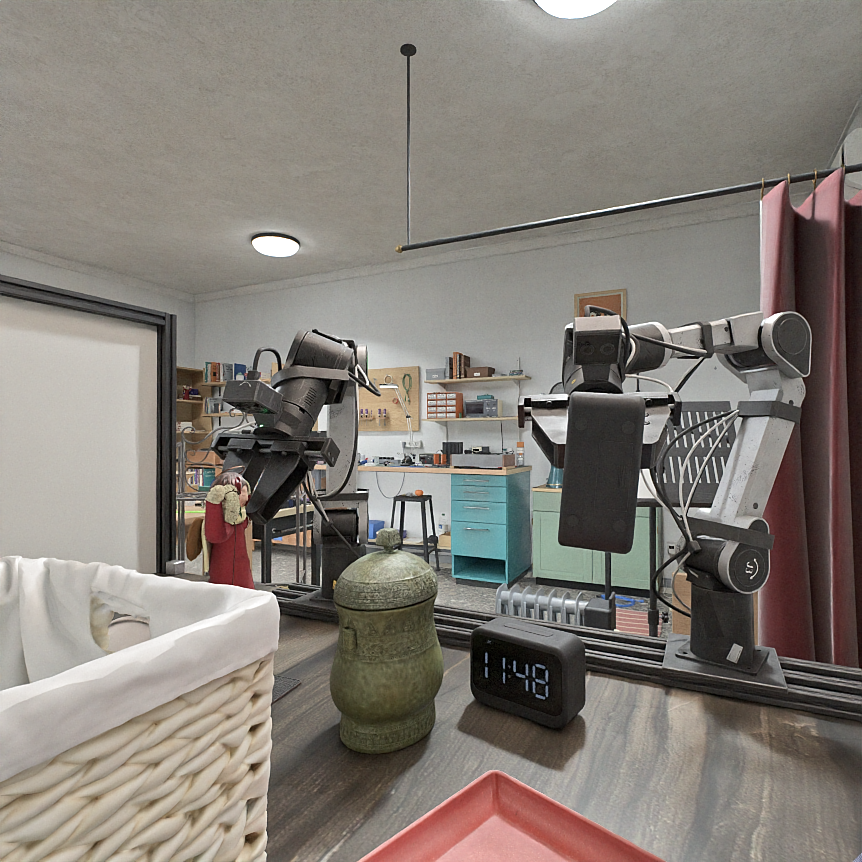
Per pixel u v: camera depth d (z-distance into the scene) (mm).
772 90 2597
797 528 1656
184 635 272
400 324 5140
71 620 407
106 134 2963
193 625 281
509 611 1850
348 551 920
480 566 4446
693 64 2415
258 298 5928
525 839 399
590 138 3012
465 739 546
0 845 201
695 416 1637
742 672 637
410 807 446
